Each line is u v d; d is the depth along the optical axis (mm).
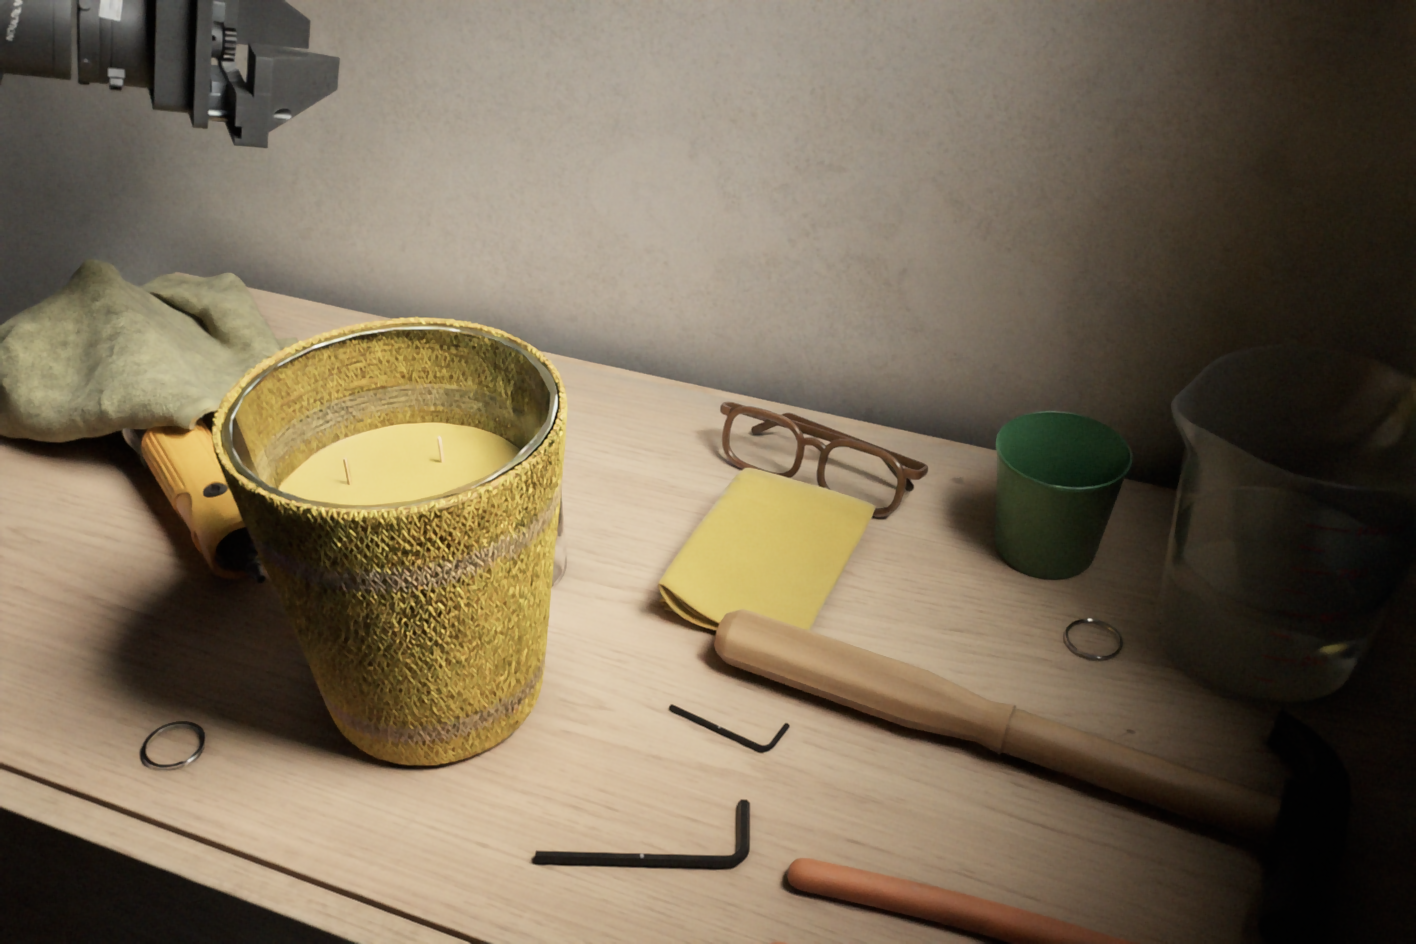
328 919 584
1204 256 757
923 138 780
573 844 614
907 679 655
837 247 841
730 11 781
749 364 916
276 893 595
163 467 781
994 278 813
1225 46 692
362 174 951
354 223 979
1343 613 632
